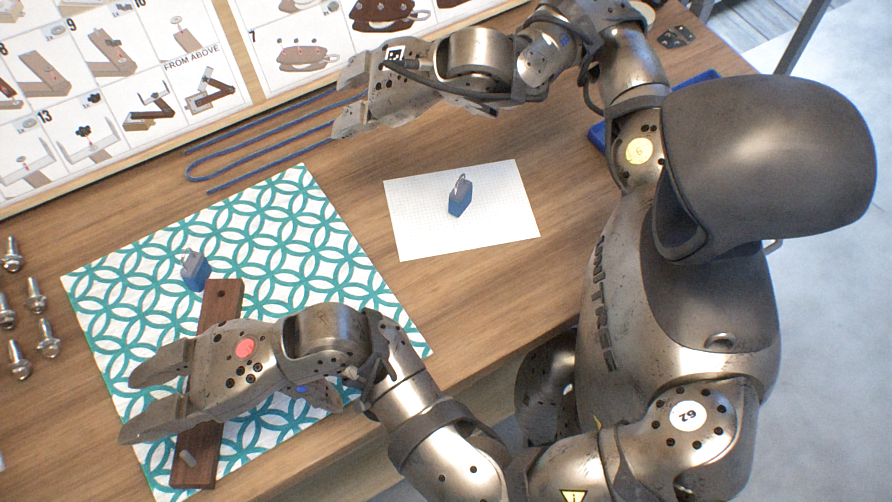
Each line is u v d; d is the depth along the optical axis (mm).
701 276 578
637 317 614
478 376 852
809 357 1795
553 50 715
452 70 681
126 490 766
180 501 759
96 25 897
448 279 897
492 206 952
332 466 1417
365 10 1040
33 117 907
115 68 926
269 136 1013
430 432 598
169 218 942
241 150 1000
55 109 914
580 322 777
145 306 873
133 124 962
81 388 824
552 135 1014
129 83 940
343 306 623
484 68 669
